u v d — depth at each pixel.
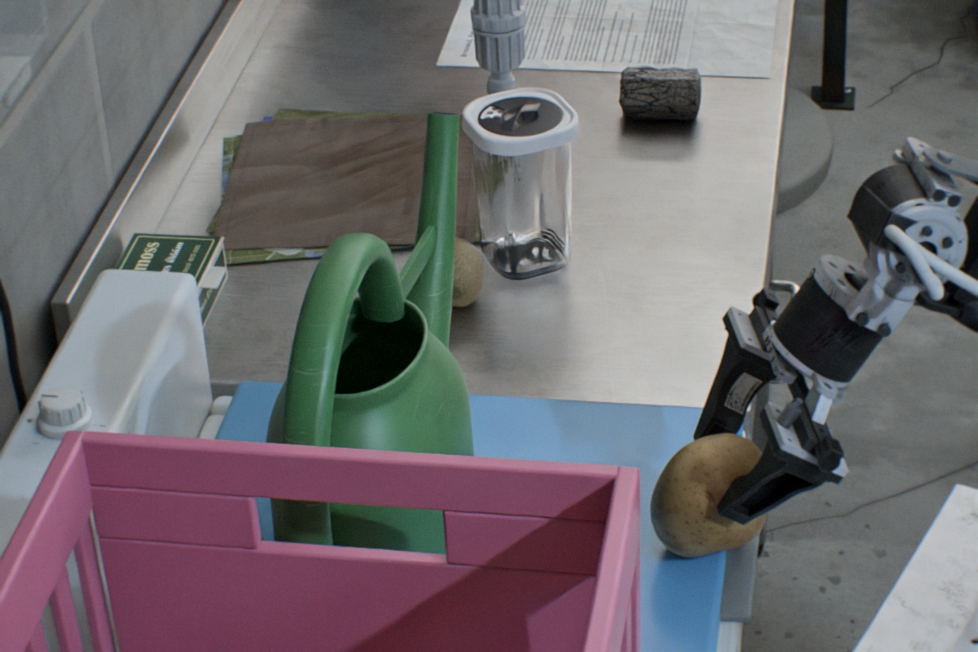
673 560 1.352
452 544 1.141
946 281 1.284
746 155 1.832
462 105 1.928
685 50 1.993
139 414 1.389
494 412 1.489
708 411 1.356
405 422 1.258
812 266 3.171
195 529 1.165
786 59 1.973
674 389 1.562
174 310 1.461
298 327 1.199
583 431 1.466
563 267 1.702
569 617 1.155
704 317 1.636
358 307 1.326
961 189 3.331
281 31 2.068
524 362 1.599
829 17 3.486
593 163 1.833
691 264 1.697
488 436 1.467
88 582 1.185
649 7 2.070
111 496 1.162
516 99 1.667
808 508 2.715
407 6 2.099
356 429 1.245
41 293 1.596
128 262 1.670
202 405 1.526
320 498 1.139
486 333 1.632
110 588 1.199
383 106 1.934
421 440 1.263
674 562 1.350
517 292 1.676
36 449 1.336
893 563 2.619
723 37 2.012
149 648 1.220
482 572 1.148
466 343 1.623
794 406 1.246
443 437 1.278
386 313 1.315
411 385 1.265
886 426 2.846
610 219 1.758
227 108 1.946
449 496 1.124
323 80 1.980
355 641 1.190
